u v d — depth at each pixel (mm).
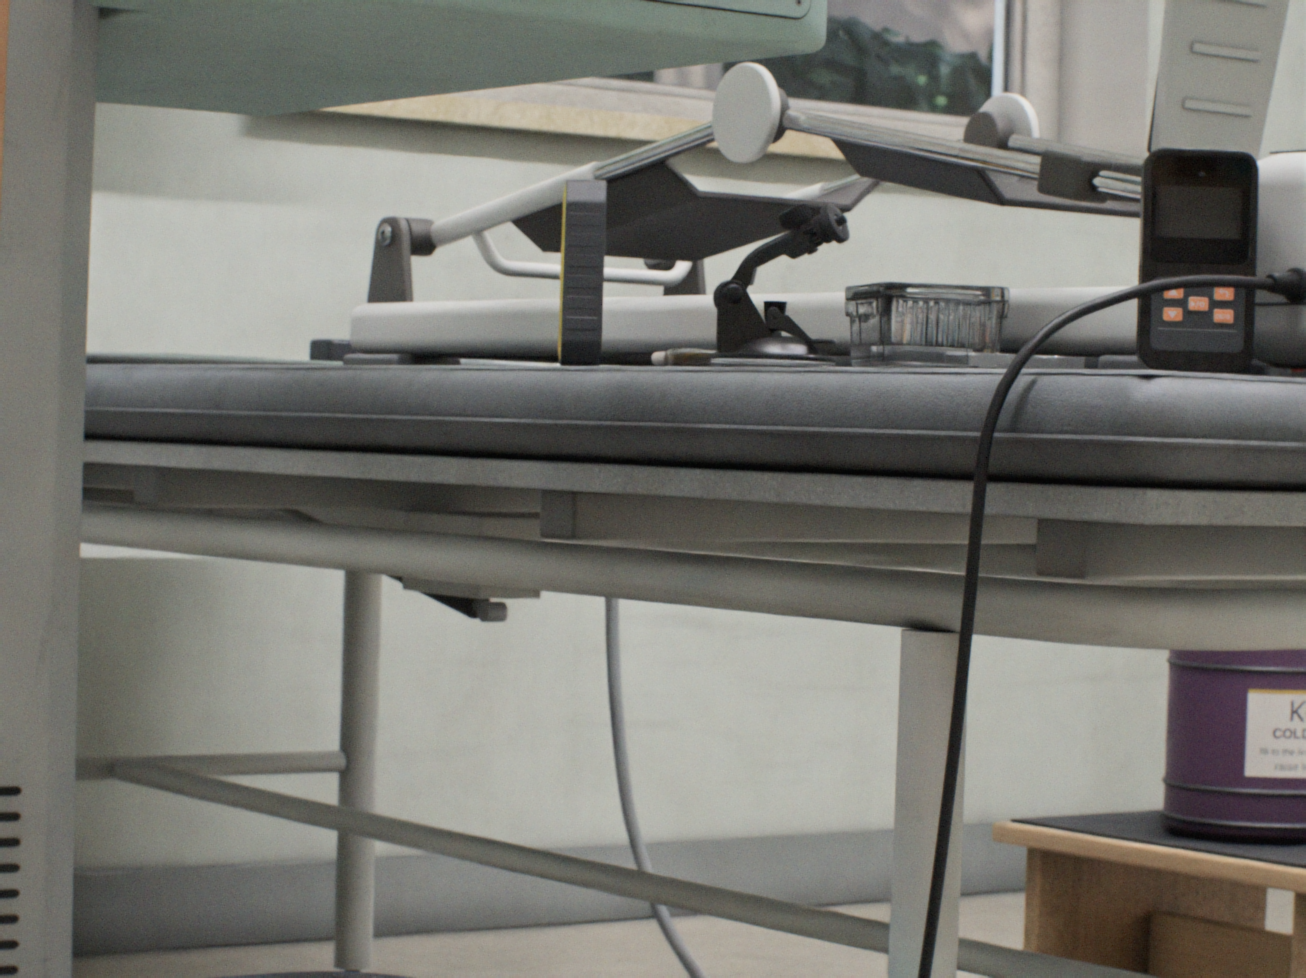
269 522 2405
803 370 1859
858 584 1861
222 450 2382
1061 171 2025
